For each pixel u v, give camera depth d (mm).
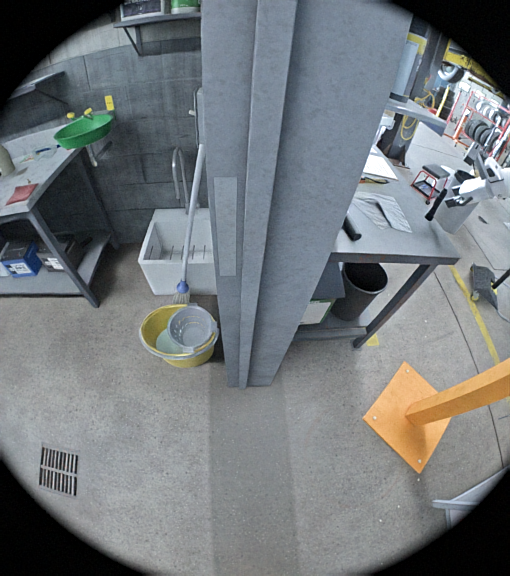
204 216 1581
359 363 1402
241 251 451
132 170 1352
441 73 3812
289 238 432
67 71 801
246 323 650
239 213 381
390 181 986
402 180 1012
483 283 1718
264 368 1031
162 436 1088
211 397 1235
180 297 1354
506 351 1478
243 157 306
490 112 4402
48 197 1383
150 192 1498
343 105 251
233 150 297
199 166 795
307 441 1132
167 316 1289
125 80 926
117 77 903
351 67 213
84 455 959
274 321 682
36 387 1111
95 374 1226
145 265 1327
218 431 1135
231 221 392
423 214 861
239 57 205
